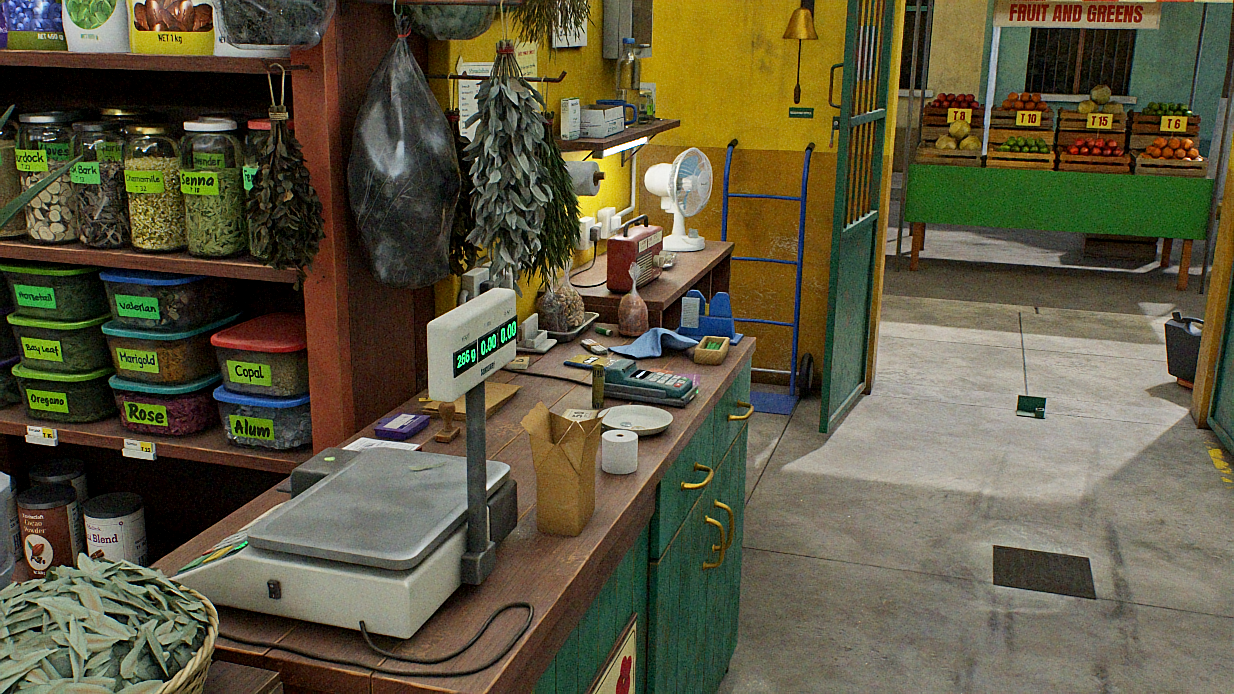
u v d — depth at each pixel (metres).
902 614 3.469
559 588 1.617
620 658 2.006
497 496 1.692
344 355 2.278
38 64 2.299
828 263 5.415
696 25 5.315
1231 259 4.910
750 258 5.344
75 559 2.713
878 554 3.858
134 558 2.648
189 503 2.854
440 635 1.489
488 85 2.081
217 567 1.507
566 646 1.732
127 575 1.252
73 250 2.392
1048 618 3.459
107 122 2.395
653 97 3.586
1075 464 4.678
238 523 1.807
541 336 2.773
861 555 3.849
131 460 2.873
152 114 2.602
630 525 1.971
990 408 5.344
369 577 1.442
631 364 2.454
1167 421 5.207
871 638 3.331
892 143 5.328
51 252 2.410
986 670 3.176
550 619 1.568
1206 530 4.083
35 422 2.560
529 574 1.656
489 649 1.458
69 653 1.129
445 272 2.247
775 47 5.237
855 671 3.160
